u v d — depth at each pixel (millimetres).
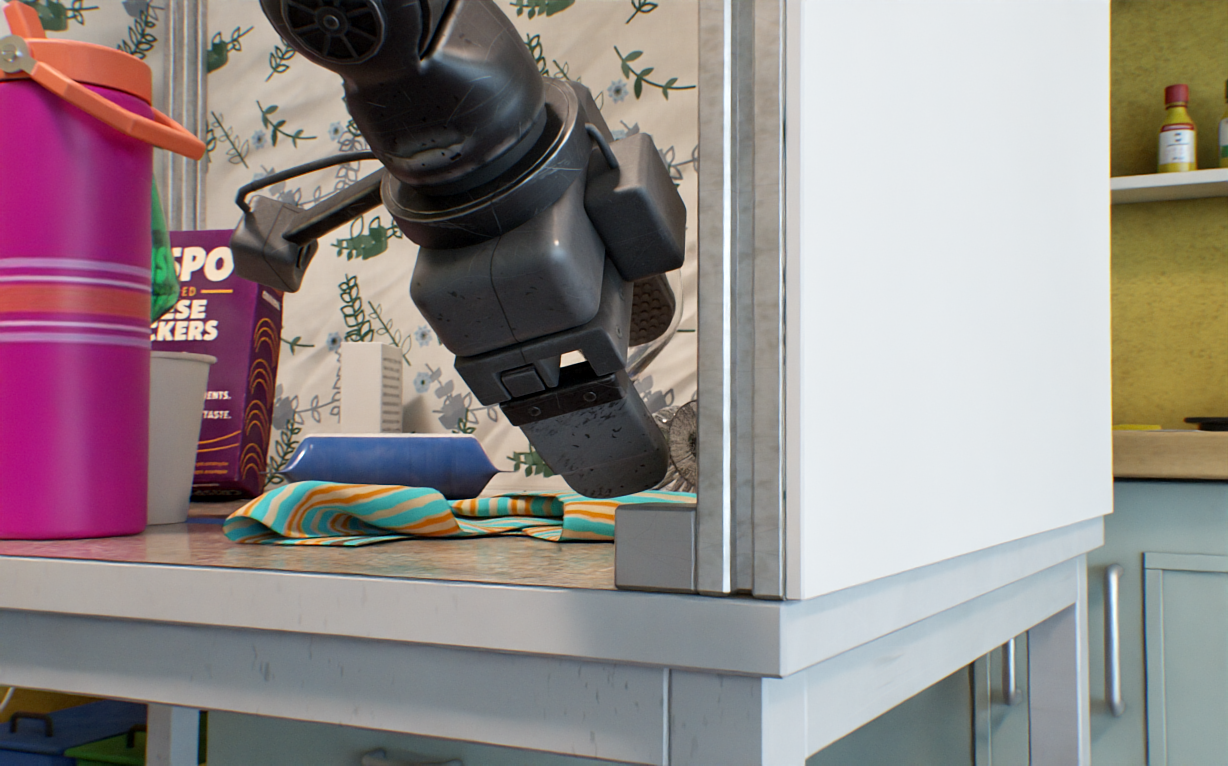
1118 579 1000
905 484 487
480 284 393
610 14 1125
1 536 635
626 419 433
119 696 540
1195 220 1539
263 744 1357
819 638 422
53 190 639
